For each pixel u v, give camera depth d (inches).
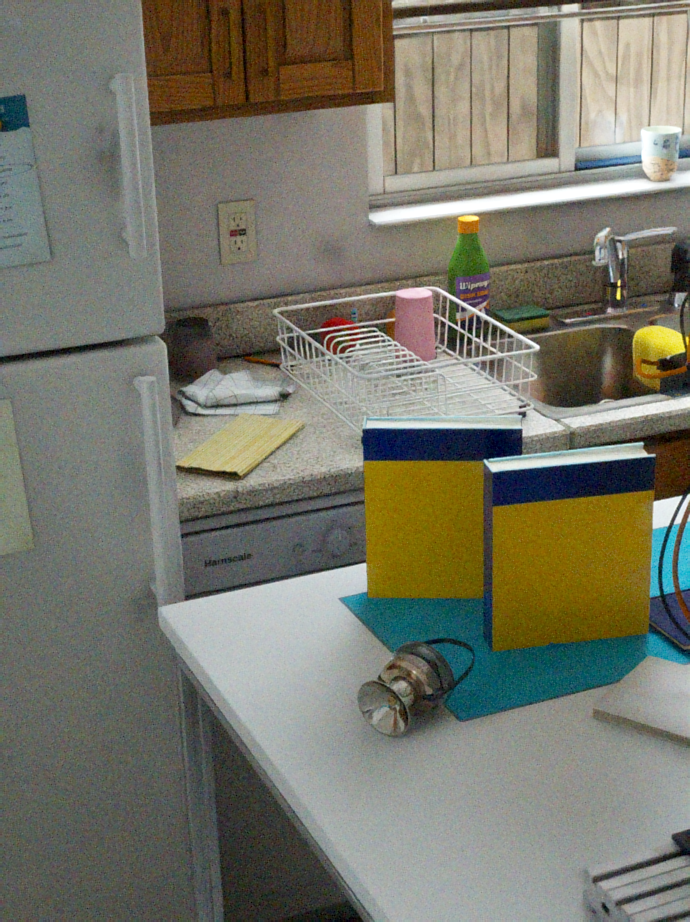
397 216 123.27
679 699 74.93
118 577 91.17
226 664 80.59
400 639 82.37
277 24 101.99
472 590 86.08
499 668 79.31
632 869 61.96
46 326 84.83
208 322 116.21
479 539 84.97
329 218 121.24
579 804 68.49
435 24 120.69
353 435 105.62
